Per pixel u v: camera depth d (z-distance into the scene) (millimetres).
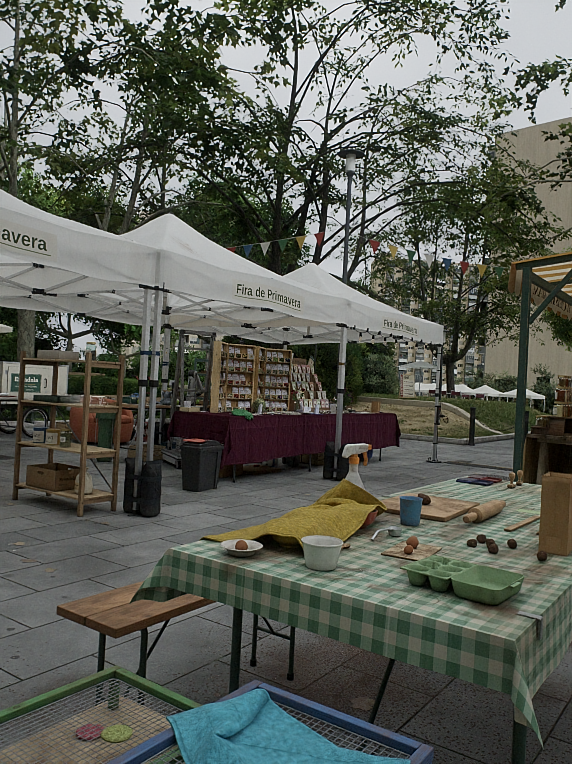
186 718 954
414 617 1172
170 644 2735
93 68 12804
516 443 5104
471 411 13930
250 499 6186
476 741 2102
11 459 8043
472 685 2502
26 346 14987
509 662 1072
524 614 1194
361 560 1516
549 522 1689
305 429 8082
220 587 1437
